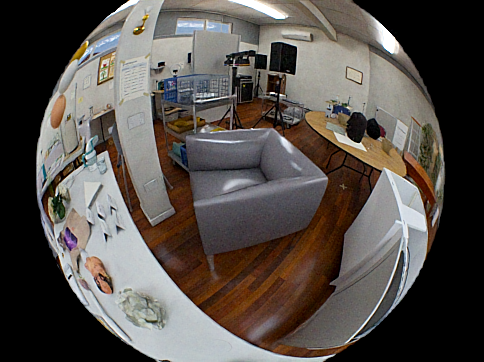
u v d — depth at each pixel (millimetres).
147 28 511
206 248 825
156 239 1211
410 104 1870
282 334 602
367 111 3413
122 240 425
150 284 328
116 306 200
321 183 806
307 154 2534
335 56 3260
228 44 2192
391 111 2713
